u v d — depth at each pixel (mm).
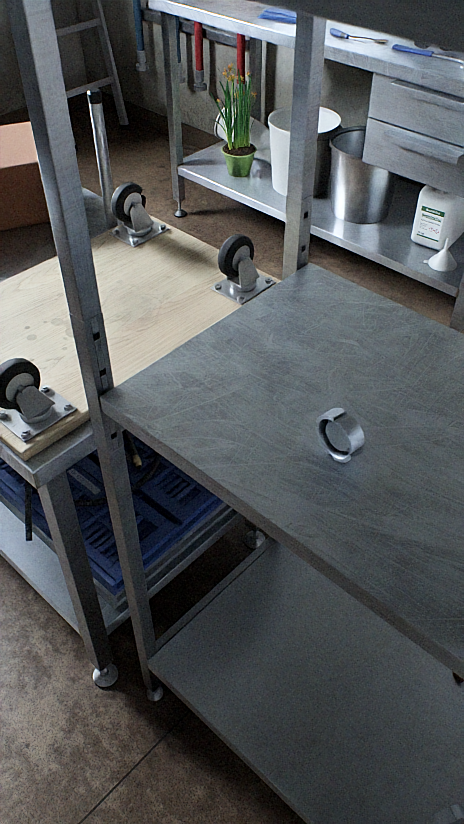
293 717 1382
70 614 1524
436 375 971
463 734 1358
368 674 1444
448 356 1000
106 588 1508
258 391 950
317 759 1326
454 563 753
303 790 1288
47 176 746
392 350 1011
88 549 1522
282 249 3001
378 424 904
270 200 2814
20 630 1739
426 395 942
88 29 3864
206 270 1399
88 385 952
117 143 3780
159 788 1478
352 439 817
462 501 813
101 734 1558
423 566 750
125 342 1236
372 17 407
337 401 935
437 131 2130
